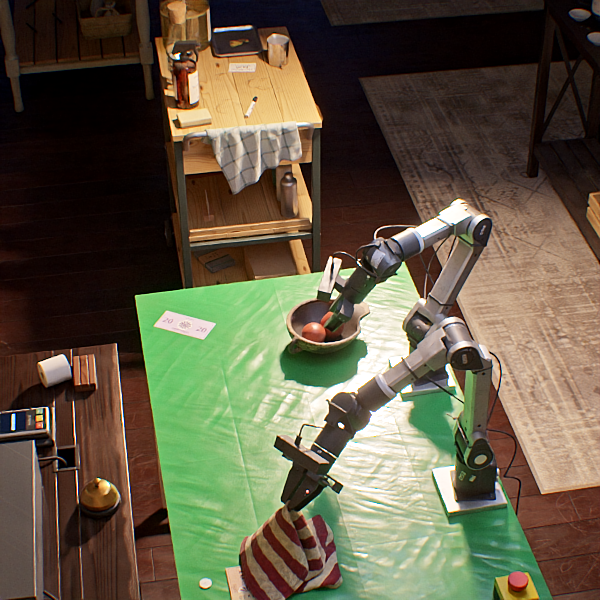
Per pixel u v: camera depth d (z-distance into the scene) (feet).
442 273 9.528
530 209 16.412
